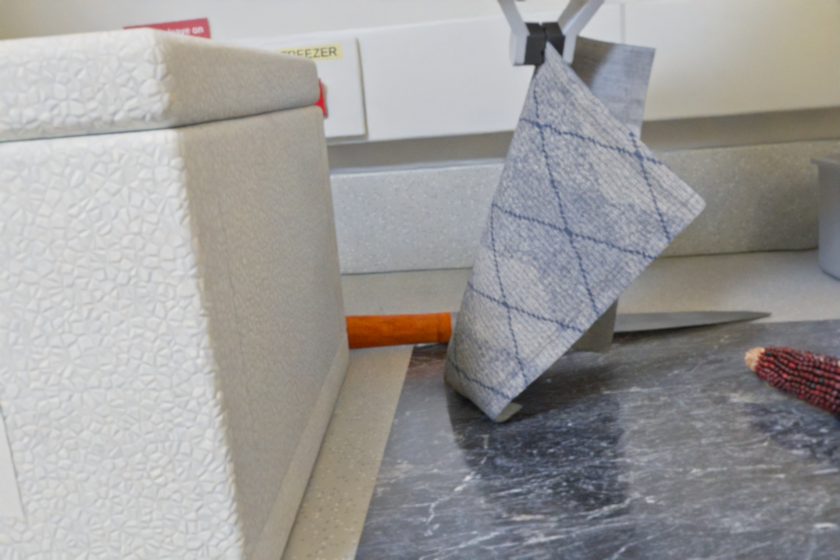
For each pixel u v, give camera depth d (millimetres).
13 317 223
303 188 373
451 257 718
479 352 387
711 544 277
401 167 721
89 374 227
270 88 318
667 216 354
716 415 377
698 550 274
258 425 266
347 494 334
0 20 718
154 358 225
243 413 250
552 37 365
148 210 213
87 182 211
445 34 642
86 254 217
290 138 351
